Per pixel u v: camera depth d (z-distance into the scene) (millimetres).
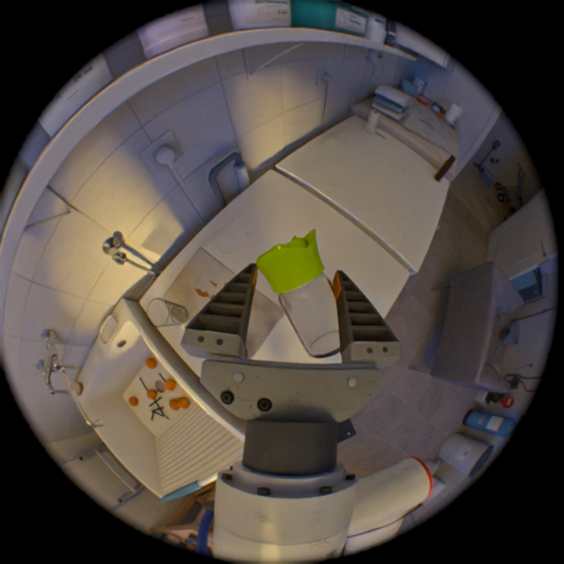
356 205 557
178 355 520
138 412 657
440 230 1432
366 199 562
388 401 1118
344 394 97
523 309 905
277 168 617
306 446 69
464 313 773
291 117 532
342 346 137
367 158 611
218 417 401
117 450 364
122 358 542
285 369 107
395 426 1049
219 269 523
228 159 456
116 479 427
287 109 486
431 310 1263
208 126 359
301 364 119
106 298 439
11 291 106
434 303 1275
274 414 90
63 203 187
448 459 647
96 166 213
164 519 330
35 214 131
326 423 80
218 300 150
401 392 1125
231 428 392
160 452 515
